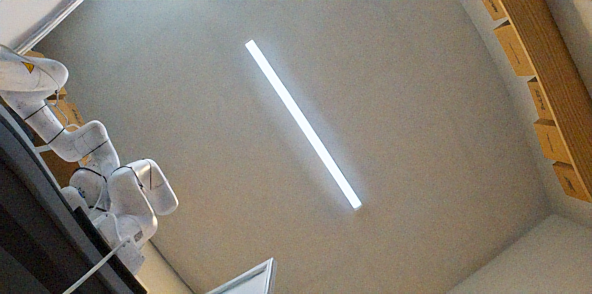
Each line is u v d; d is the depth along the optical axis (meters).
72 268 0.339
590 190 1.604
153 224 0.650
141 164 0.748
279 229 2.455
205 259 2.504
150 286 2.080
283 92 2.234
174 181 2.397
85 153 0.712
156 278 2.210
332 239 2.468
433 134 2.336
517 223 2.469
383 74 2.267
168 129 2.332
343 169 2.378
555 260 2.069
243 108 2.309
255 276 1.002
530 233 2.452
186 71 2.264
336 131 2.334
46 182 0.369
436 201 2.422
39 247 0.319
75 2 0.860
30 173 0.353
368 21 2.205
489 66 2.245
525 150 2.356
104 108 2.303
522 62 1.588
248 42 2.180
